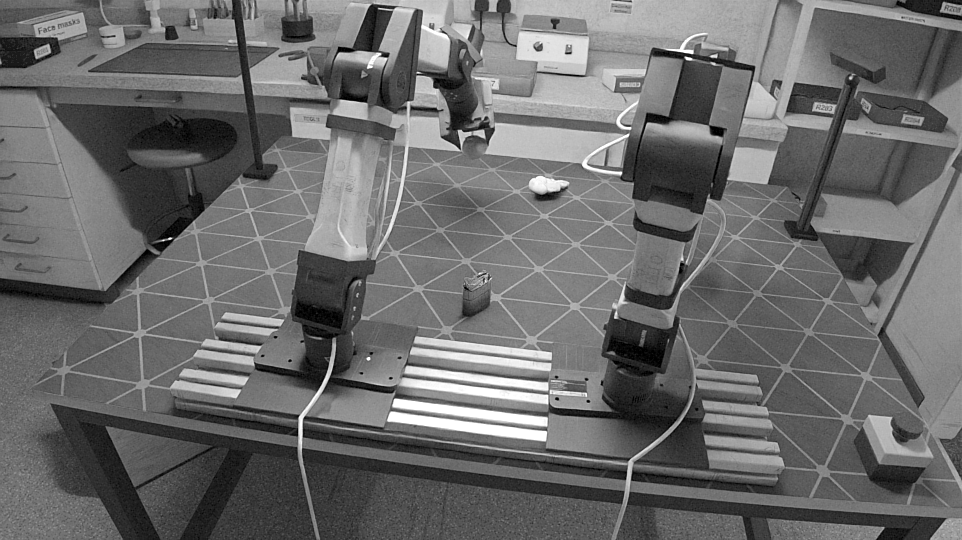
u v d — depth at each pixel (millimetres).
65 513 1482
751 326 1020
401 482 1653
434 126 1628
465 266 1123
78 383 827
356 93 739
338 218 745
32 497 1509
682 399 794
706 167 516
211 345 853
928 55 1904
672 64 541
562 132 1602
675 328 729
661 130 529
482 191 1371
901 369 2018
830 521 774
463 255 1153
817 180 1218
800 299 1092
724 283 1122
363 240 783
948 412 1787
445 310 1014
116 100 1699
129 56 1751
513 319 1004
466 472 794
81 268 2030
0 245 2013
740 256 1204
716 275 1143
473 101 1088
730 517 1603
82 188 1931
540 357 872
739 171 1610
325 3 2027
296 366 807
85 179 1941
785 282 1136
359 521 1545
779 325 1026
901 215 2043
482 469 772
